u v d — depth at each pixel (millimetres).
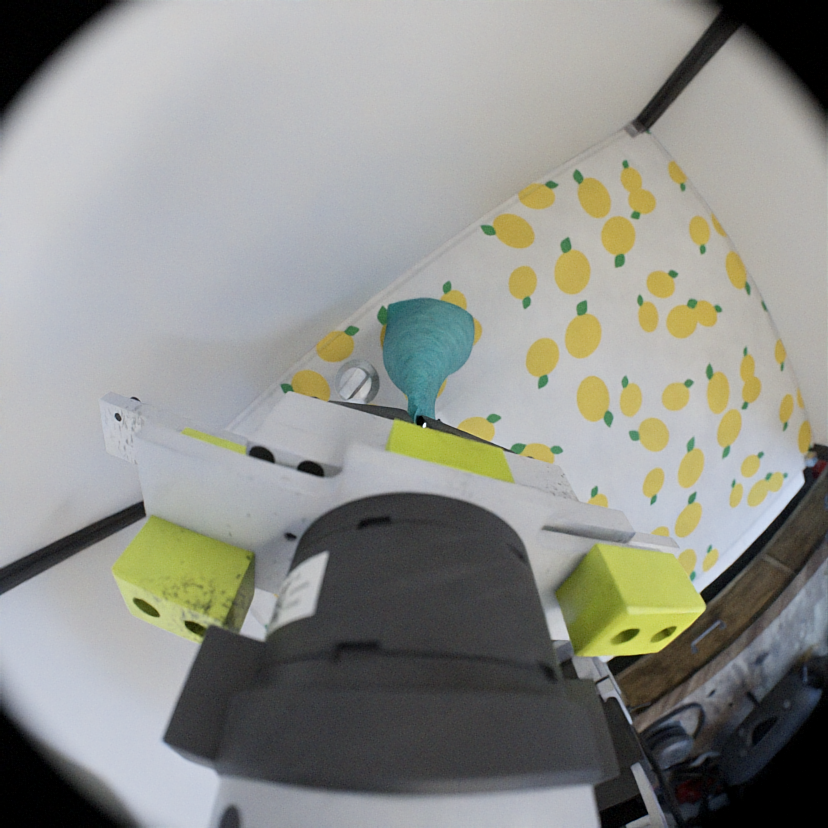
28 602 198
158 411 89
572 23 120
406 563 52
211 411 349
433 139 184
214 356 251
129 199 89
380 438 97
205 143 93
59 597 235
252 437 77
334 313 367
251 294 216
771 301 350
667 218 368
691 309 380
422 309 331
